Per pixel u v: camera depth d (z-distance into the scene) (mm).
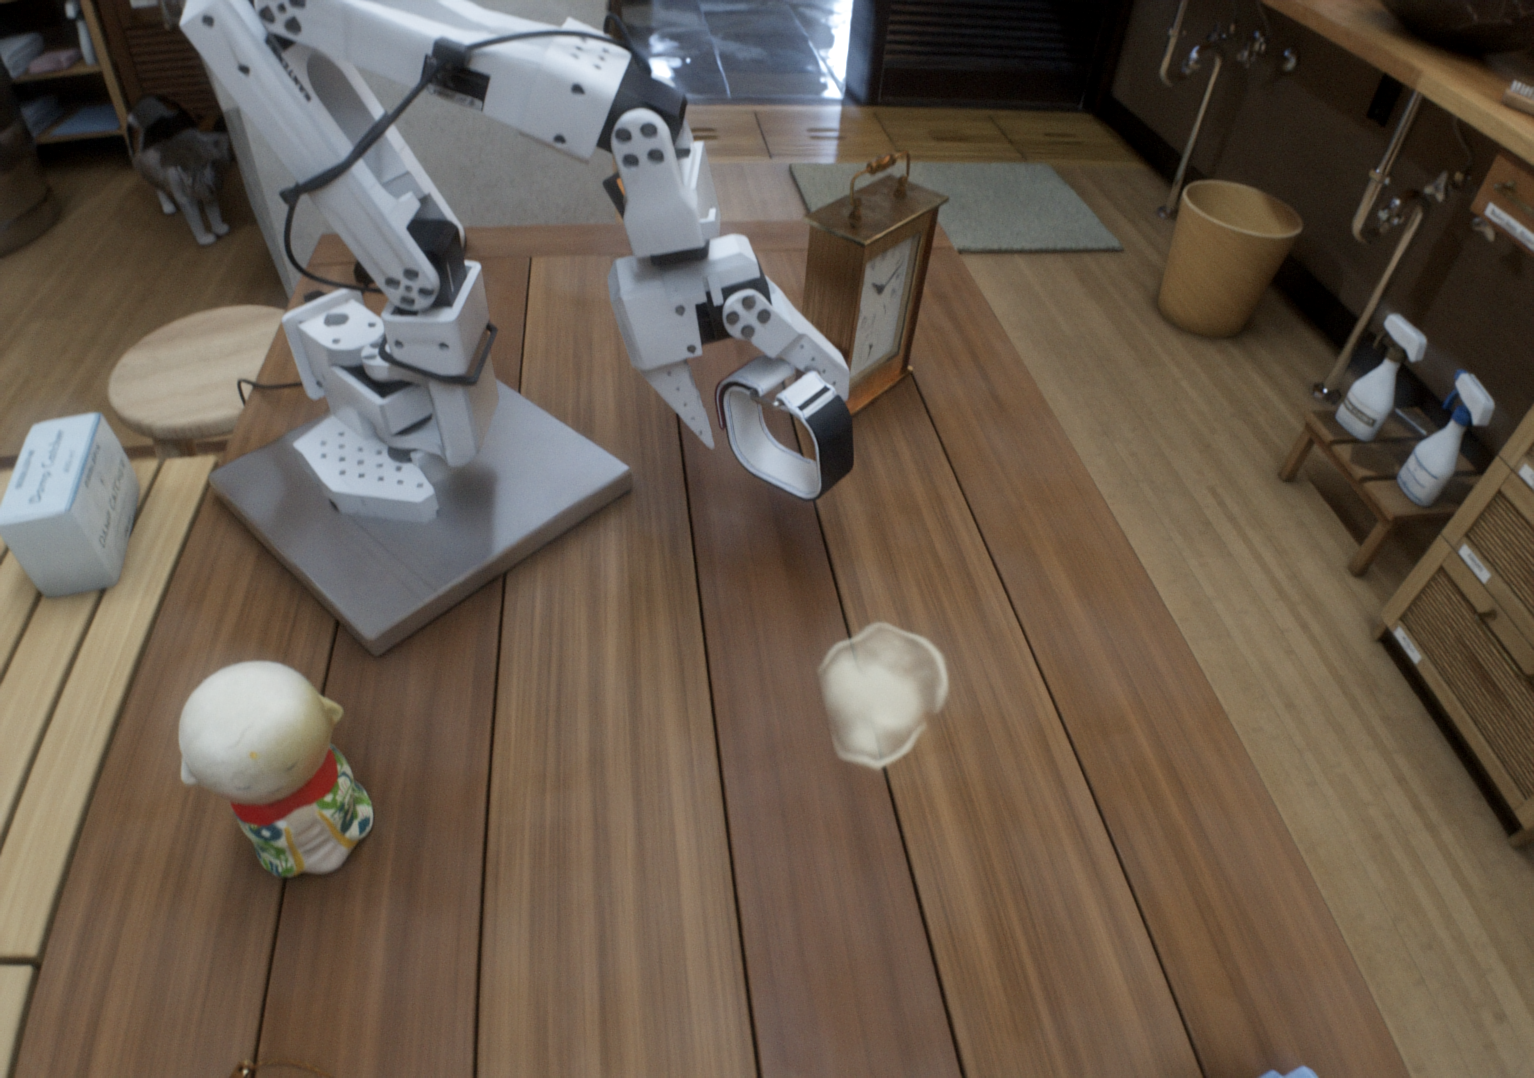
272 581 442
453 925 331
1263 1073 306
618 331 616
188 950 314
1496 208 1119
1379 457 1523
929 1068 305
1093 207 2517
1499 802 1216
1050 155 2772
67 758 682
